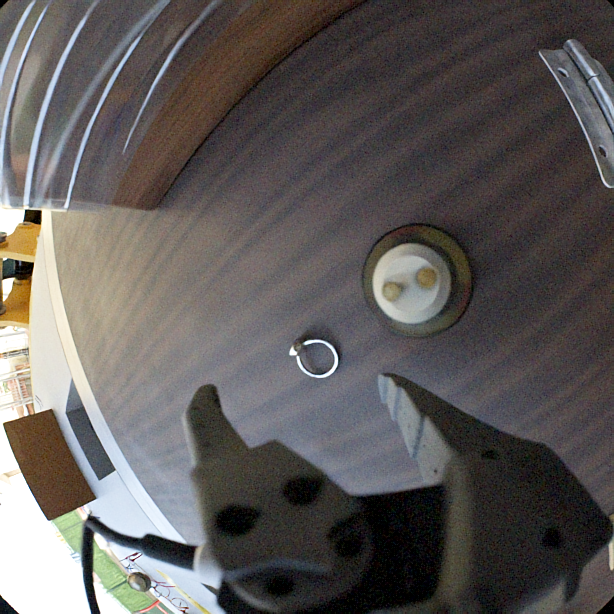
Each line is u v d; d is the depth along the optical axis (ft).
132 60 0.241
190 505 0.708
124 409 0.801
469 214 0.334
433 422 0.210
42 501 1.064
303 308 0.458
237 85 0.429
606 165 0.202
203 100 0.418
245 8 0.265
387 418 0.411
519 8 0.182
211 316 0.548
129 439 0.828
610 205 0.217
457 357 0.359
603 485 0.209
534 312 0.304
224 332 0.537
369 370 0.419
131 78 0.270
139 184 0.499
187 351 0.593
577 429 0.263
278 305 0.477
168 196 0.587
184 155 0.517
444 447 0.177
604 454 0.223
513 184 0.298
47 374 1.557
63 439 1.660
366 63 0.362
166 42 0.249
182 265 0.576
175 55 0.291
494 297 0.330
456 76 0.302
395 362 0.400
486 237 0.327
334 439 0.455
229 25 0.287
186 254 0.568
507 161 0.296
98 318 0.819
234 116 0.488
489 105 0.290
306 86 0.415
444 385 0.370
